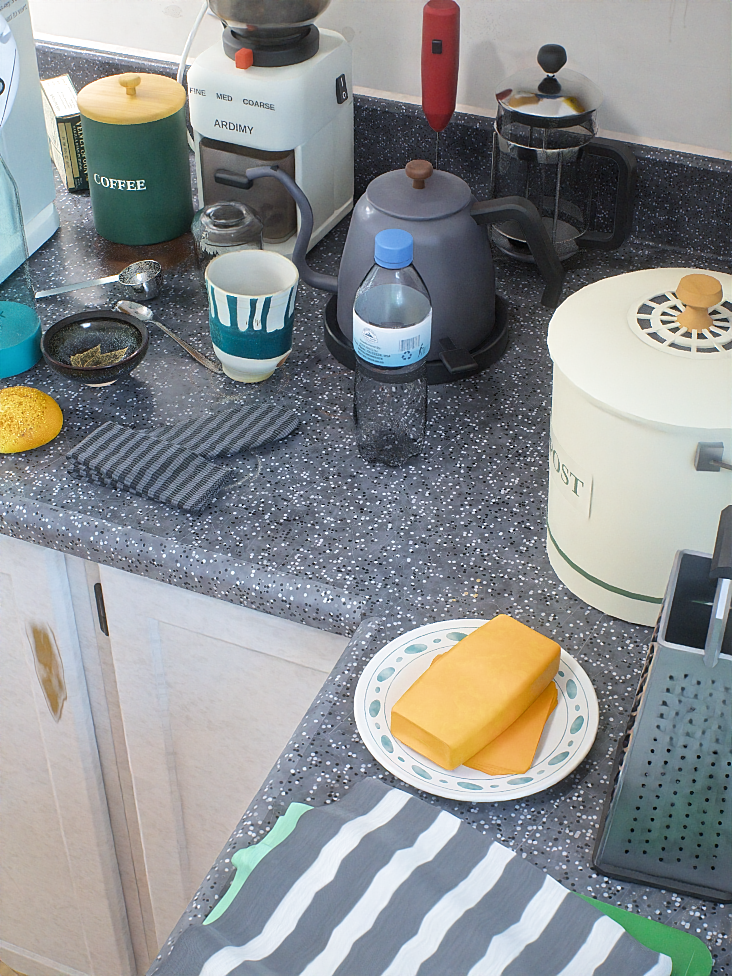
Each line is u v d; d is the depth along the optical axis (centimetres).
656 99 144.2
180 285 145.2
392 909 84.0
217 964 82.3
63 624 129.5
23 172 147.2
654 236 150.6
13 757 145.9
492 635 101.0
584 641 106.7
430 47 139.6
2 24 79.5
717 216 146.6
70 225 154.7
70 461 121.4
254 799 96.1
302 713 123.7
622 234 140.8
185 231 152.9
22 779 147.7
